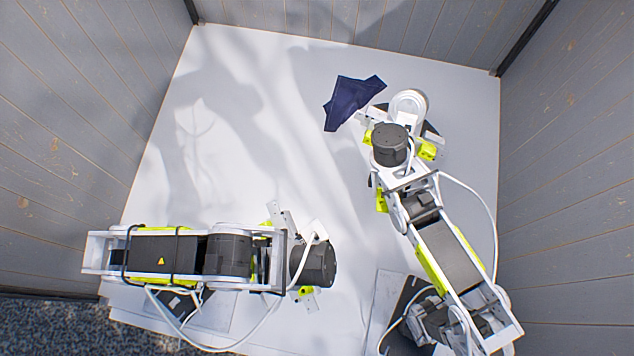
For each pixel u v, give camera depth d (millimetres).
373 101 1155
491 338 503
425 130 778
